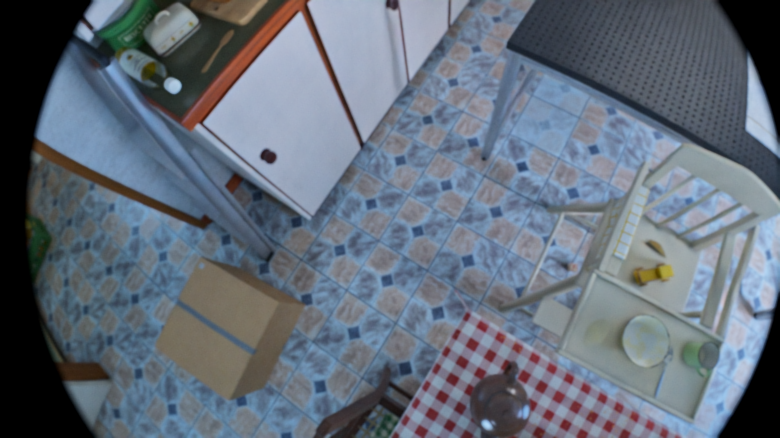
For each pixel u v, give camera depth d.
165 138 0.904
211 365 1.314
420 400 0.808
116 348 1.668
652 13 1.005
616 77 0.940
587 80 0.956
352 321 1.612
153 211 1.895
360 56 1.347
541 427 0.767
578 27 1.006
